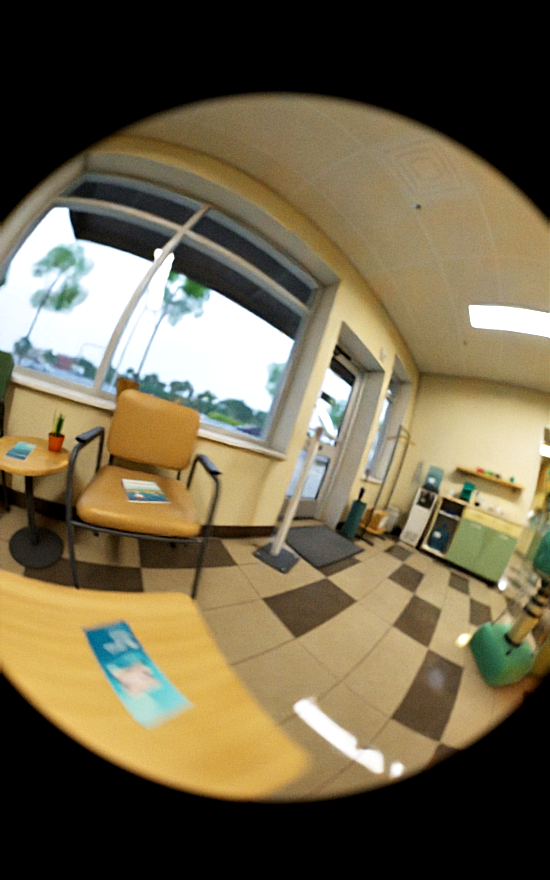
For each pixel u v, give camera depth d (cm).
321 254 135.0
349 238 126.6
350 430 260.9
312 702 35.8
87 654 12.3
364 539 226.5
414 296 164.6
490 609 83.8
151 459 89.5
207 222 140.0
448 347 212.7
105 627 20.0
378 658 58.9
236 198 81.2
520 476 156.4
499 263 55.1
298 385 171.0
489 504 182.2
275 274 222.1
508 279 60.9
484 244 50.9
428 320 188.7
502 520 143.4
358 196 74.5
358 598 111.5
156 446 90.2
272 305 274.6
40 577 35.6
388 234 103.0
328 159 44.3
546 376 104.1
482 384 222.1
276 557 141.6
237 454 138.8
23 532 44.0
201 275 210.6
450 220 53.2
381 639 72.8
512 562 215.1
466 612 88.6
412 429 318.8
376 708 29.5
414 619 89.2
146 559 88.7
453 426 259.9
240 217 102.8
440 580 147.5
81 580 51.2
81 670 8.6
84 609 20.5
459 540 183.5
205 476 128.4
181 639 26.8
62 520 73.9
